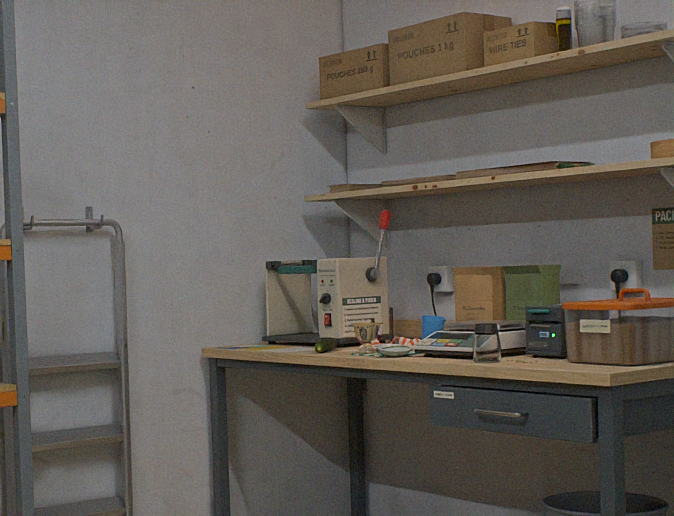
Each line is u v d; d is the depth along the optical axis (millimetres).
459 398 3136
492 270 3615
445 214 4068
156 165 4000
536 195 3753
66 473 3813
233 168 4175
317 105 4197
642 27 3421
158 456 4005
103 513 3795
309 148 4363
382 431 4366
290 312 4184
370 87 4022
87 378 3855
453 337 3331
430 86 3801
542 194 3734
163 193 4015
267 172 4257
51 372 3695
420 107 4141
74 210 3829
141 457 3968
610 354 2916
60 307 3801
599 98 3549
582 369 2850
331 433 4422
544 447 3771
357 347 3826
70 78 3821
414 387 4224
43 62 3768
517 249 3824
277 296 4150
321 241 4395
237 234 4184
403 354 3382
